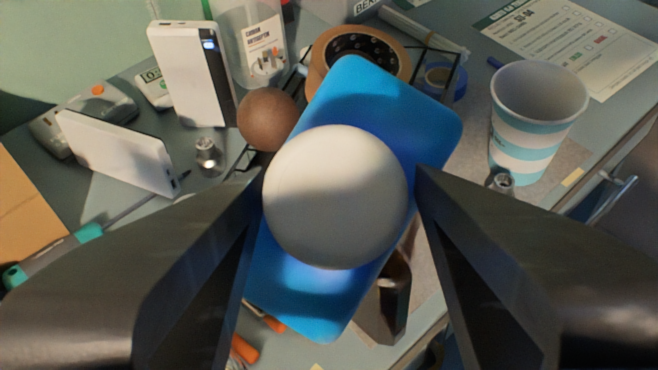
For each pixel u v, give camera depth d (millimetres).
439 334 624
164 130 673
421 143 152
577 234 90
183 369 106
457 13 791
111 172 615
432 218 130
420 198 141
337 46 559
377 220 120
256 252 152
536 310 76
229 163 632
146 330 75
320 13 792
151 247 91
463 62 722
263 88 501
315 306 152
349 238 120
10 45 646
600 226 1481
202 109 643
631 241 1446
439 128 155
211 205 113
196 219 104
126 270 82
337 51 565
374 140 121
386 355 479
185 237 95
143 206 599
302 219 120
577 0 795
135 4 727
